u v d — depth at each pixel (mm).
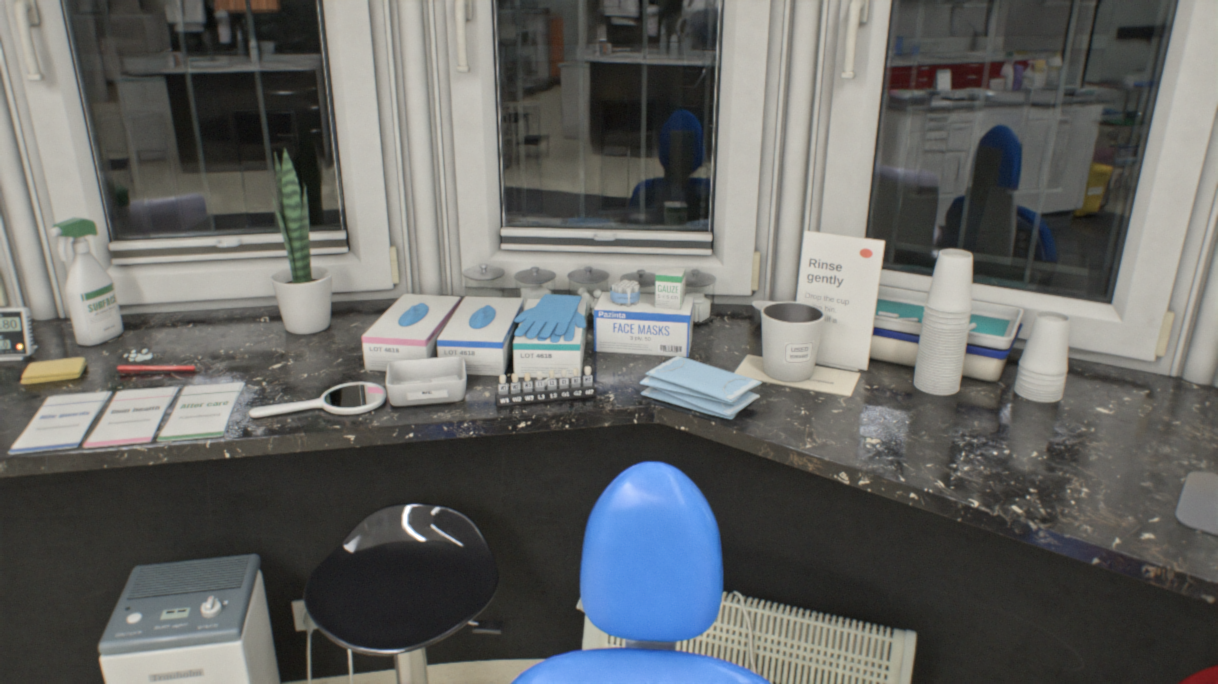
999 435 1572
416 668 1956
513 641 2379
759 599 2224
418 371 1761
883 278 1990
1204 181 1655
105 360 1866
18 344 1862
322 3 1933
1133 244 1734
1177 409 1659
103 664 1795
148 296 2073
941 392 1714
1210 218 1666
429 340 1804
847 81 1883
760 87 1942
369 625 1816
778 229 2074
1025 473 1459
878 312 1874
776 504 2116
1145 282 1737
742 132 1981
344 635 1783
